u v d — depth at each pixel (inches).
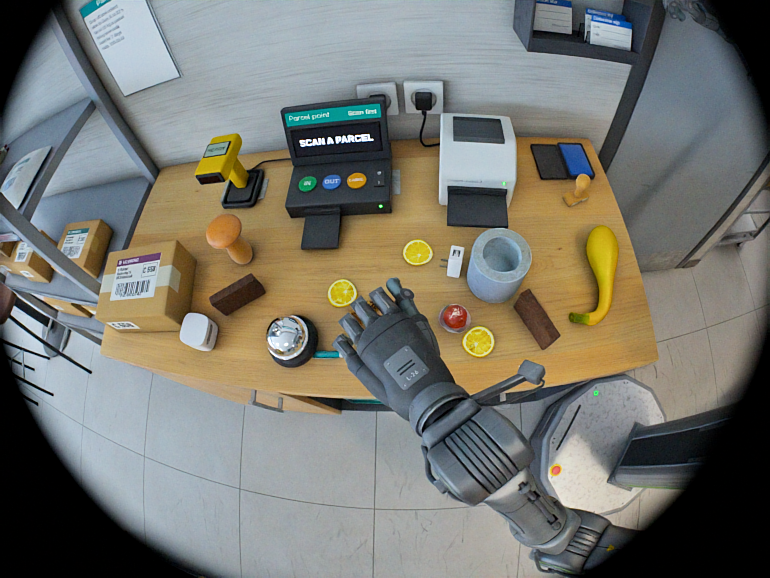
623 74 25.07
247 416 53.40
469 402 11.71
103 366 58.92
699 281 55.51
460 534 39.12
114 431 50.23
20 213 16.50
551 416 42.36
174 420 52.69
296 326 22.39
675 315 53.02
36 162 19.81
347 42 25.36
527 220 27.63
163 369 23.28
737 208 39.62
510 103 29.76
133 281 24.06
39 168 20.14
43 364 58.38
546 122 31.19
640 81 25.08
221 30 23.49
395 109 30.36
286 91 29.28
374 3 22.47
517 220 27.73
